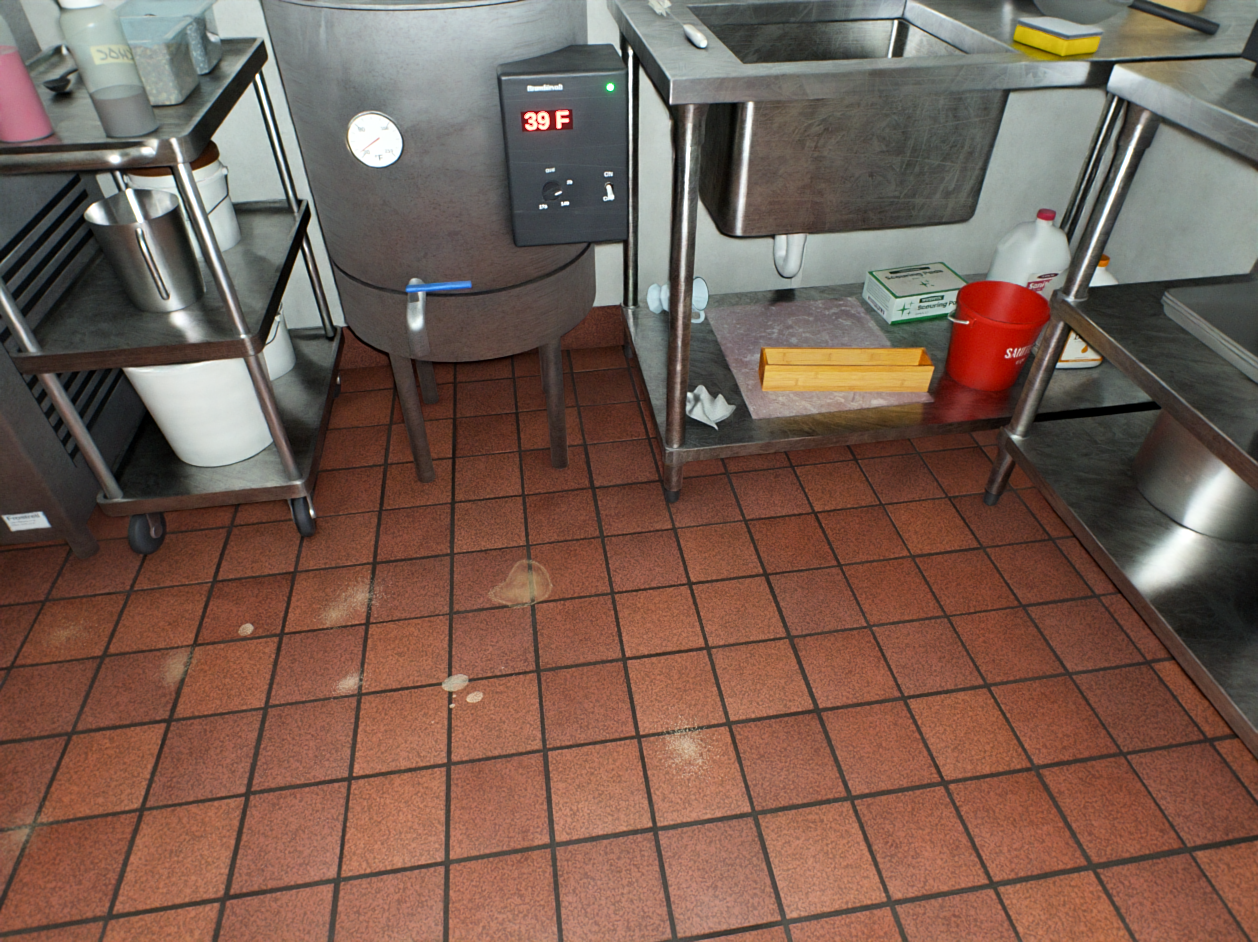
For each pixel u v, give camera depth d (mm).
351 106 1241
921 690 1412
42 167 1075
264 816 1238
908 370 1790
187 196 1213
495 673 1439
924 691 1411
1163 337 1335
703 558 1653
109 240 1357
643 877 1170
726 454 1700
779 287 2251
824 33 1634
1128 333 1345
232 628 1515
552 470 1866
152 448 1687
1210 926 1120
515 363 2211
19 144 1122
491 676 1437
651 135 1921
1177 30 1395
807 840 1211
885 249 2227
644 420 2017
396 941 1105
